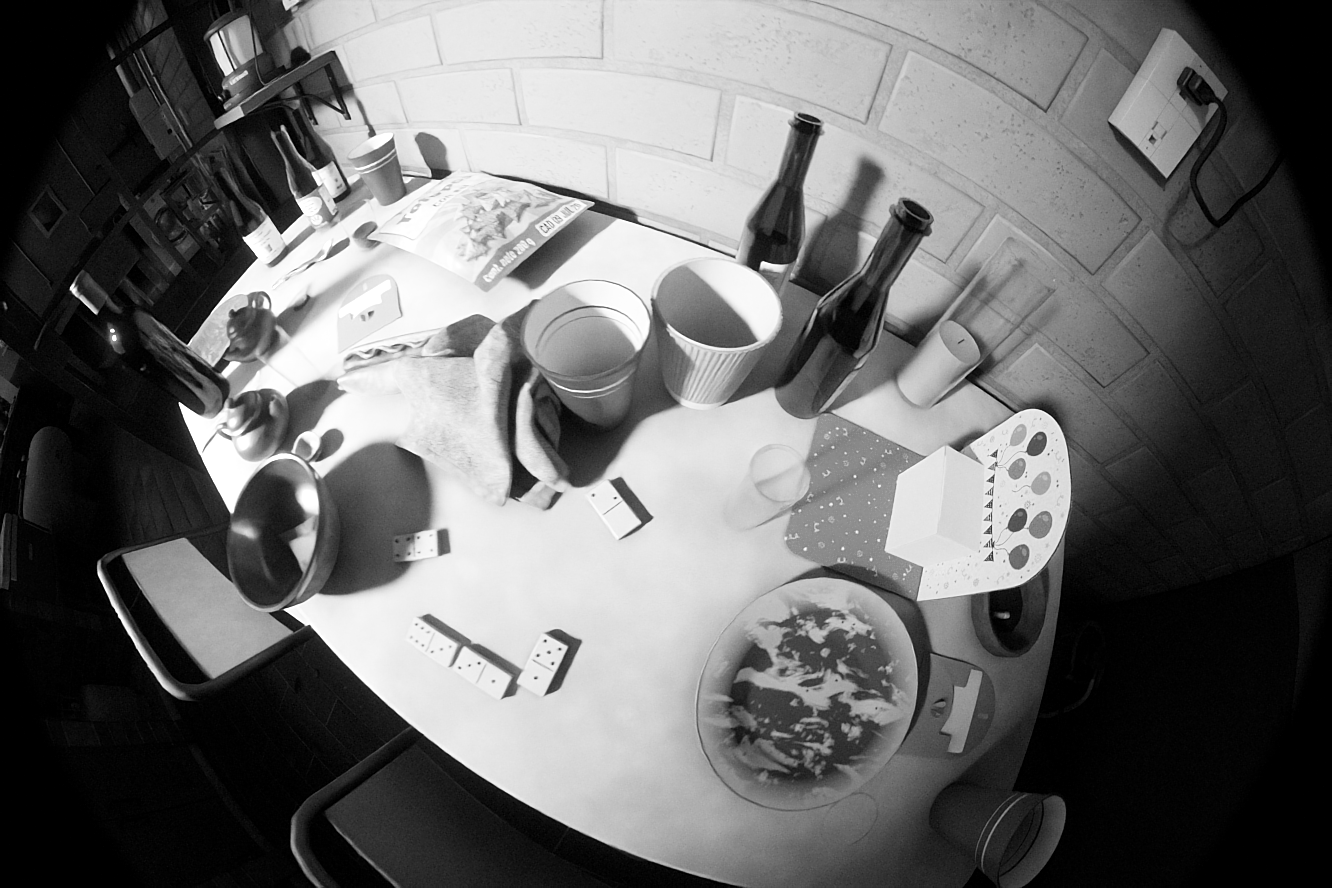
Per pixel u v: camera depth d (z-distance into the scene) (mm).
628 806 227
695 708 248
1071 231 215
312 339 387
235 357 322
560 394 282
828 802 215
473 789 723
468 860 222
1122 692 414
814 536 324
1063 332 299
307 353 377
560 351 314
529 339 261
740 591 305
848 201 349
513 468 331
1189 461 238
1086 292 246
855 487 344
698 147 375
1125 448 326
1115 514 413
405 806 238
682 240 471
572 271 438
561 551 310
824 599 288
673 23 248
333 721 731
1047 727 590
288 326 396
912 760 241
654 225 509
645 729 256
